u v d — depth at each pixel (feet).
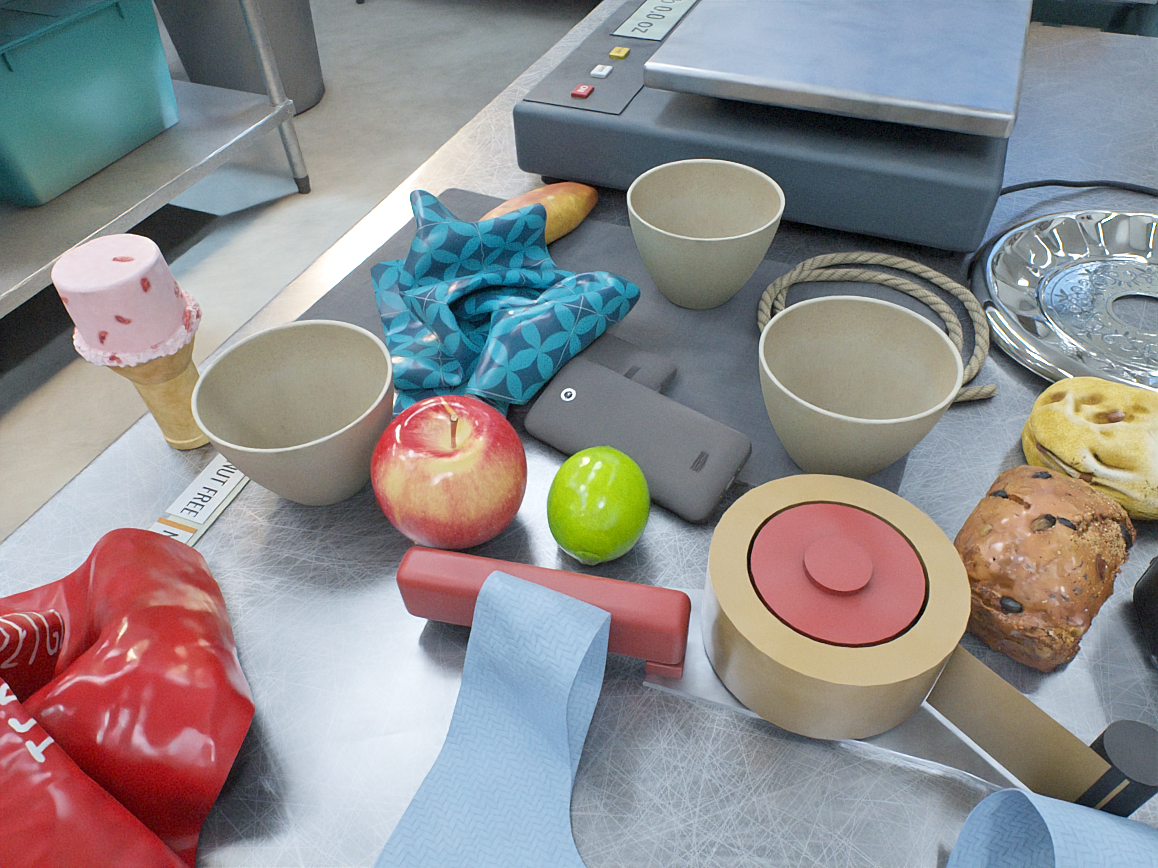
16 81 5.380
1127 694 1.197
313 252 6.836
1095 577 1.146
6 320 6.307
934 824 1.081
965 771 1.114
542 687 1.055
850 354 1.534
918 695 1.102
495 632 1.070
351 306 1.889
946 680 1.119
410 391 1.685
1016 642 1.196
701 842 1.074
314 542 1.432
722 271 1.691
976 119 1.721
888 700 1.068
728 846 1.070
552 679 1.040
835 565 1.138
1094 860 0.897
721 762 1.146
